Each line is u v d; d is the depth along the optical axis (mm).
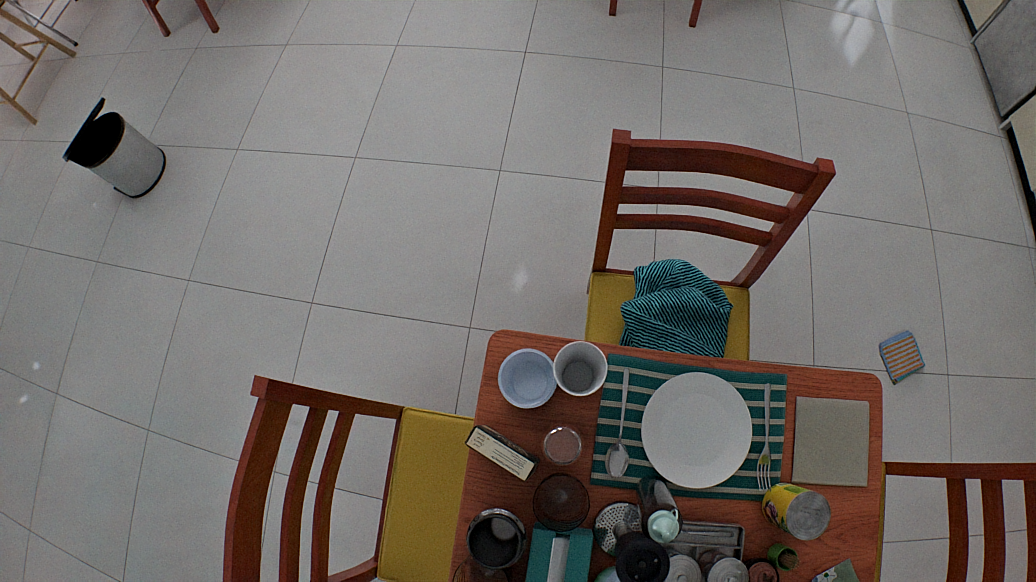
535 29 2063
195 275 1652
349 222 1732
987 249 1713
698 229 1029
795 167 798
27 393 1450
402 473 1022
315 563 759
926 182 1819
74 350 1528
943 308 1624
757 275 1116
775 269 1678
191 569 1277
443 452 1043
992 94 2021
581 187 1784
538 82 1955
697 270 1178
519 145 1846
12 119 1978
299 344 1570
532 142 1851
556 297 1639
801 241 1716
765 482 739
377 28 2078
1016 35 1777
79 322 1570
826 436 771
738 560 640
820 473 748
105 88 2015
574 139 1857
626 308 1097
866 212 1763
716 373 814
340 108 1916
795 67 2014
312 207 1753
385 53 2020
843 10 2170
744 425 766
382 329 1594
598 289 1178
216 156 1841
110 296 1614
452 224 1730
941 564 1296
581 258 1688
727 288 1184
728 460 749
